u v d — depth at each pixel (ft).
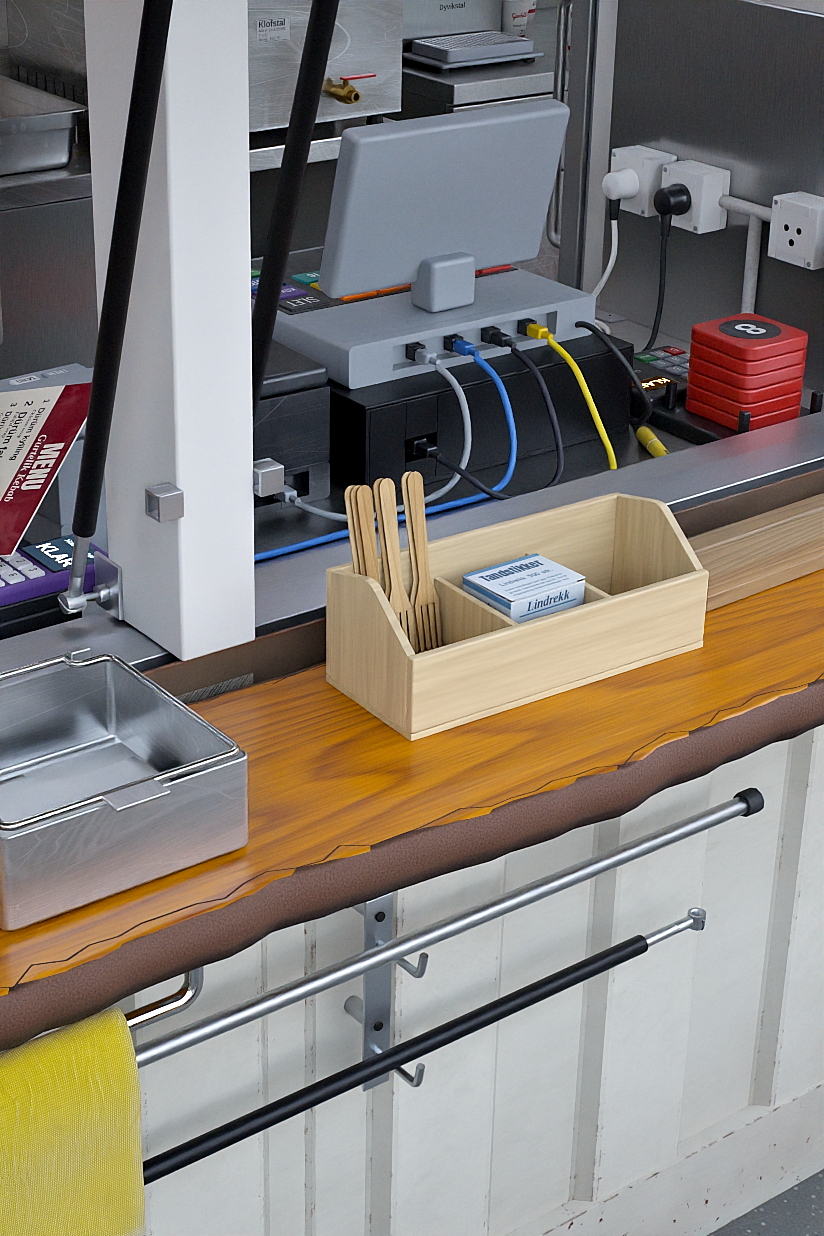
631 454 7.347
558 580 5.504
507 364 7.186
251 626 5.550
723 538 6.116
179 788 4.556
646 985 7.240
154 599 5.492
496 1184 7.219
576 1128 7.384
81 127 11.923
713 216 8.099
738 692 5.513
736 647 5.755
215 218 5.024
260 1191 6.396
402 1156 6.755
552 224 9.199
